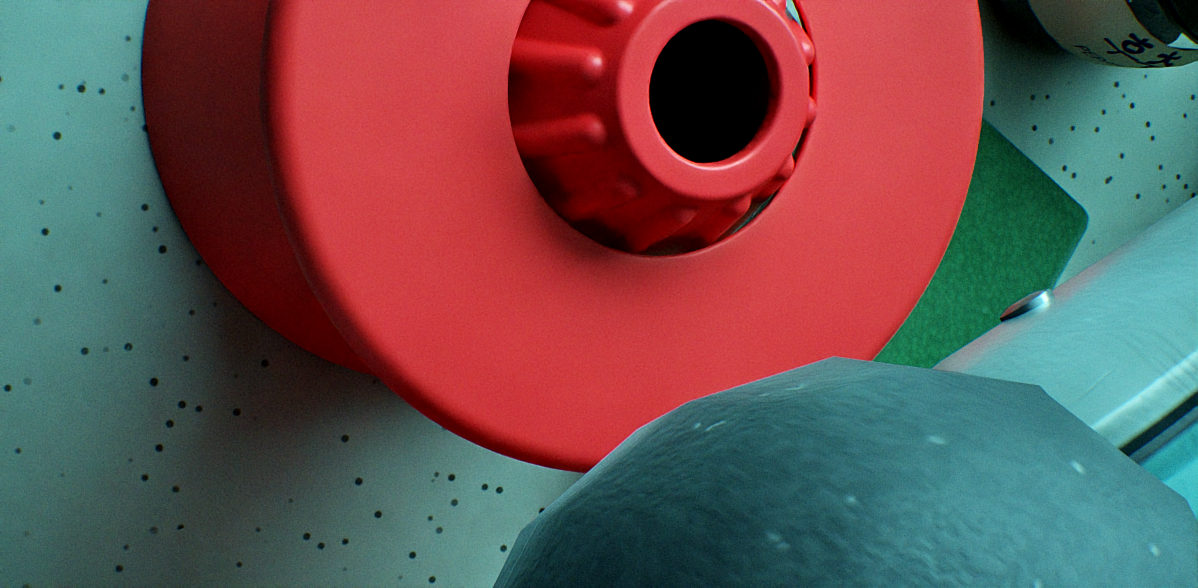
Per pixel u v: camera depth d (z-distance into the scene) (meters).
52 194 0.274
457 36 0.212
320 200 0.208
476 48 0.213
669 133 0.317
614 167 0.212
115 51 0.275
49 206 0.274
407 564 0.309
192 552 0.293
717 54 0.318
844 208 0.238
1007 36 0.345
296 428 0.297
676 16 0.208
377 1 0.207
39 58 0.270
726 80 0.320
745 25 0.212
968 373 0.051
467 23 0.212
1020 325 0.054
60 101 0.272
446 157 0.214
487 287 0.218
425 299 0.215
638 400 0.229
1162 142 0.367
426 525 0.309
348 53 0.207
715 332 0.233
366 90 0.208
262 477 0.296
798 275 0.236
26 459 0.278
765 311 0.235
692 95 0.317
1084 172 0.358
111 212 0.278
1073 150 0.356
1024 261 0.332
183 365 0.287
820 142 0.235
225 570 0.295
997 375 0.050
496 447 0.224
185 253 0.284
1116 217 0.364
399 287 0.214
